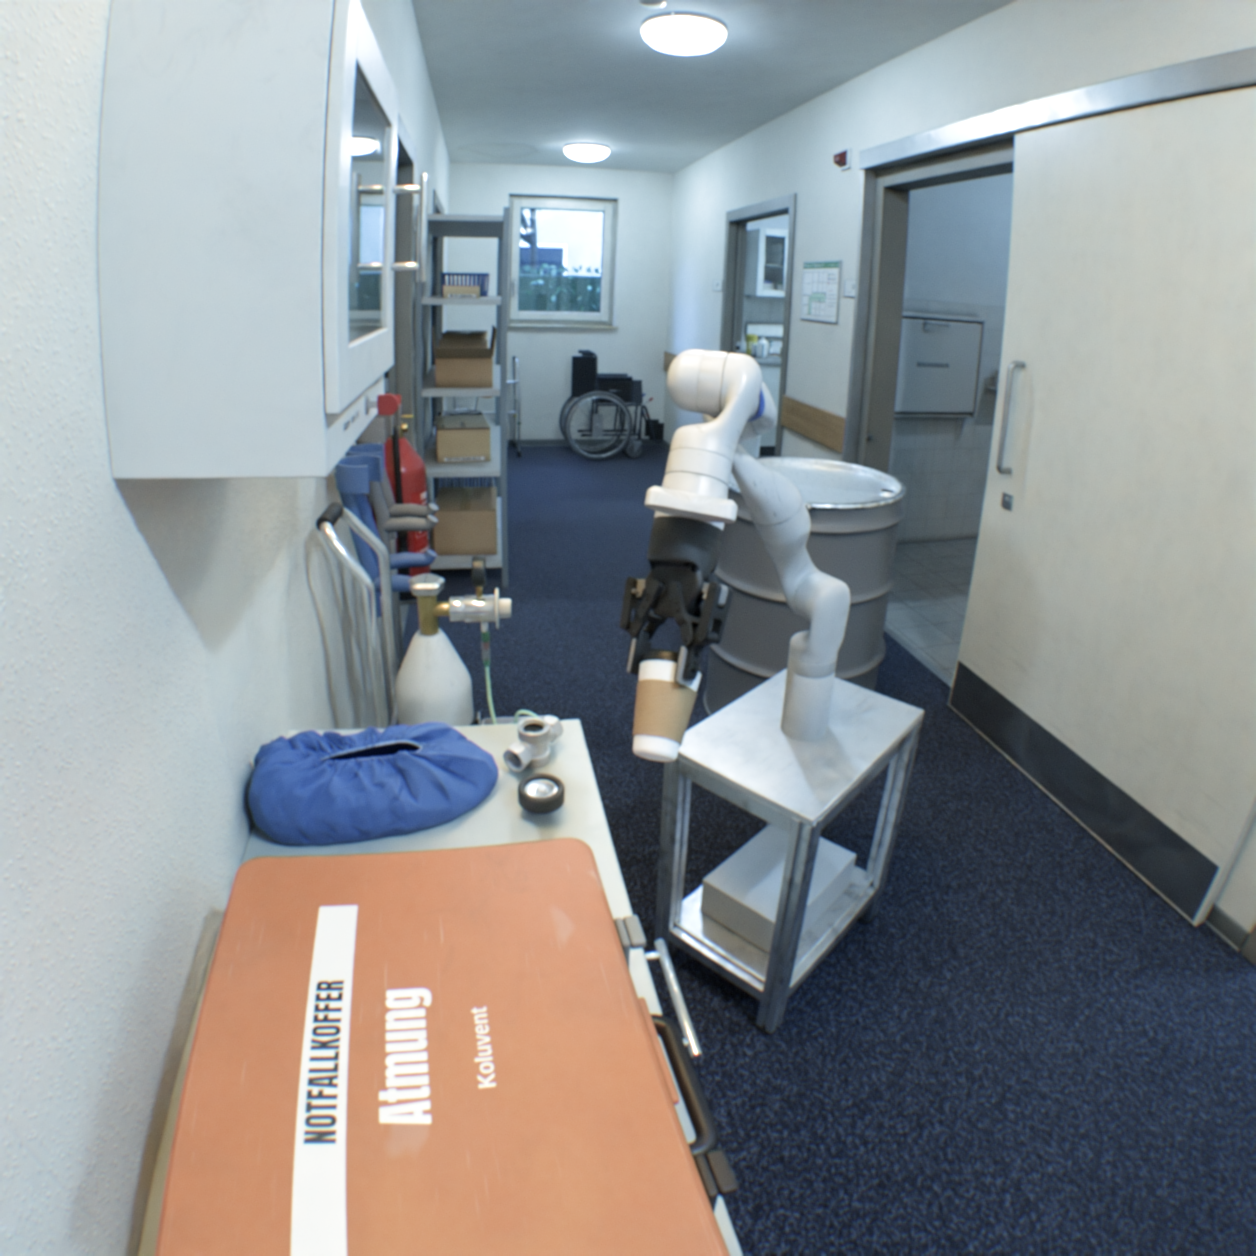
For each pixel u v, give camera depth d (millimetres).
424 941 497
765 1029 1248
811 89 3536
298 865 558
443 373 3373
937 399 4183
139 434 518
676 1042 502
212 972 426
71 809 400
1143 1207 735
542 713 2483
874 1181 907
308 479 1242
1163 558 1649
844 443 3377
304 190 515
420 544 1913
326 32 491
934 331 4087
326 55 496
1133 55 1692
